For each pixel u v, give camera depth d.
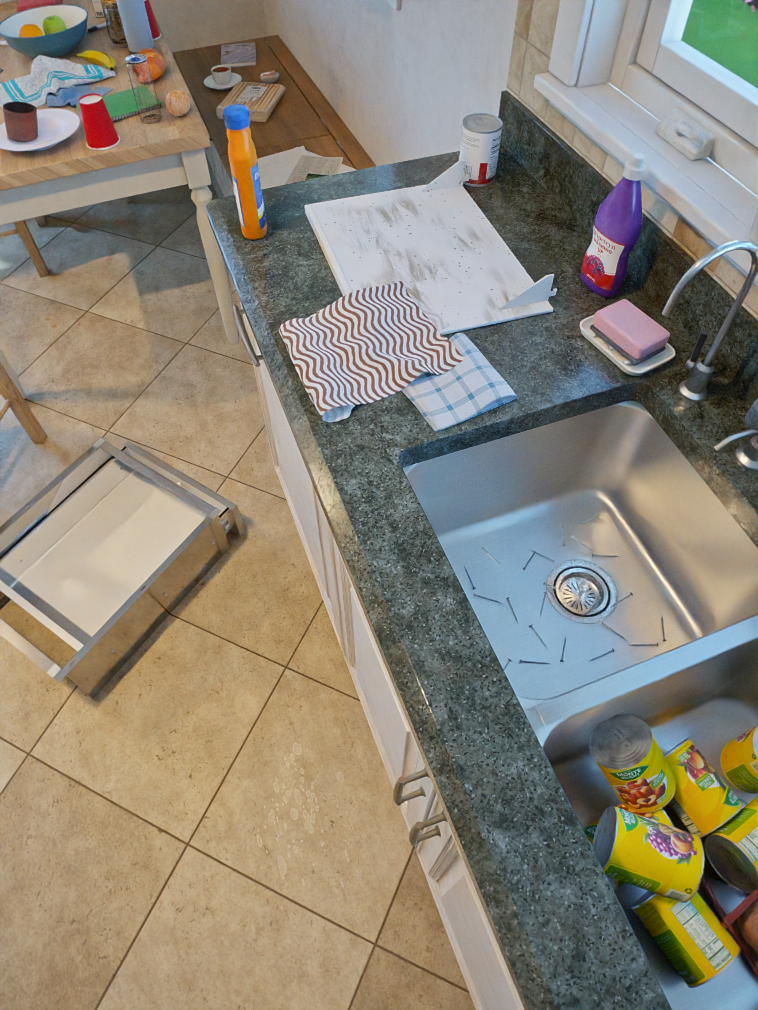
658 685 0.778
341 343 1.006
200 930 1.348
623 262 1.040
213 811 1.484
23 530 1.732
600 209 1.010
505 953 0.587
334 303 1.041
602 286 1.075
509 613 1.041
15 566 1.745
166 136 1.724
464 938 1.059
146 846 1.440
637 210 0.971
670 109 1.027
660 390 0.970
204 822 1.470
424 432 0.924
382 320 1.020
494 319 1.049
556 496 1.156
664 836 0.726
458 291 1.089
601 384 0.977
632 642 1.012
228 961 1.316
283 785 1.517
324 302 1.086
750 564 0.885
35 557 1.795
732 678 0.916
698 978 0.714
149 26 1.989
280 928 1.351
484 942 0.877
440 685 0.718
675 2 0.971
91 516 1.893
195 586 1.813
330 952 1.326
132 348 2.361
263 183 2.133
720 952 0.715
